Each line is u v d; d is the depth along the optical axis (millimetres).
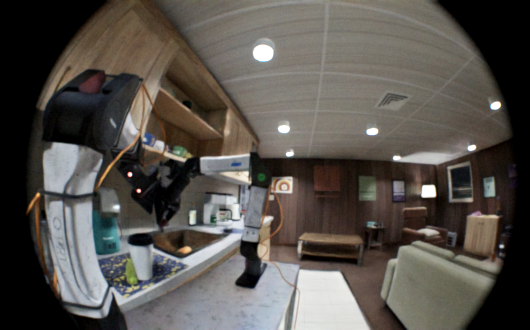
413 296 639
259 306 323
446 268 455
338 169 3443
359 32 577
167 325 189
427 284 554
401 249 987
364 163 3423
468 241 1367
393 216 3106
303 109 1622
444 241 1629
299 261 2593
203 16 521
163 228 920
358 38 625
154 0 300
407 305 655
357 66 875
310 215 3523
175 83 967
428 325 361
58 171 55
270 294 385
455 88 621
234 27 637
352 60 829
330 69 970
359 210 3313
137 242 335
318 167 3539
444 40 311
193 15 497
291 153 3109
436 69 576
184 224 1258
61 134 58
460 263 404
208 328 217
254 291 397
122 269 337
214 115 1440
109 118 97
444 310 314
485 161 1225
